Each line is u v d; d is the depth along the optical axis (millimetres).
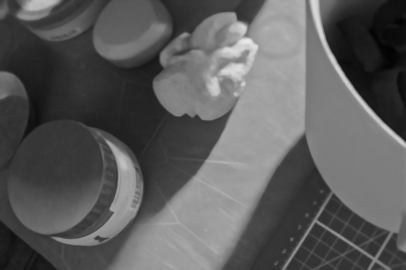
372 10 194
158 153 303
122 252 311
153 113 306
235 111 283
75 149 256
